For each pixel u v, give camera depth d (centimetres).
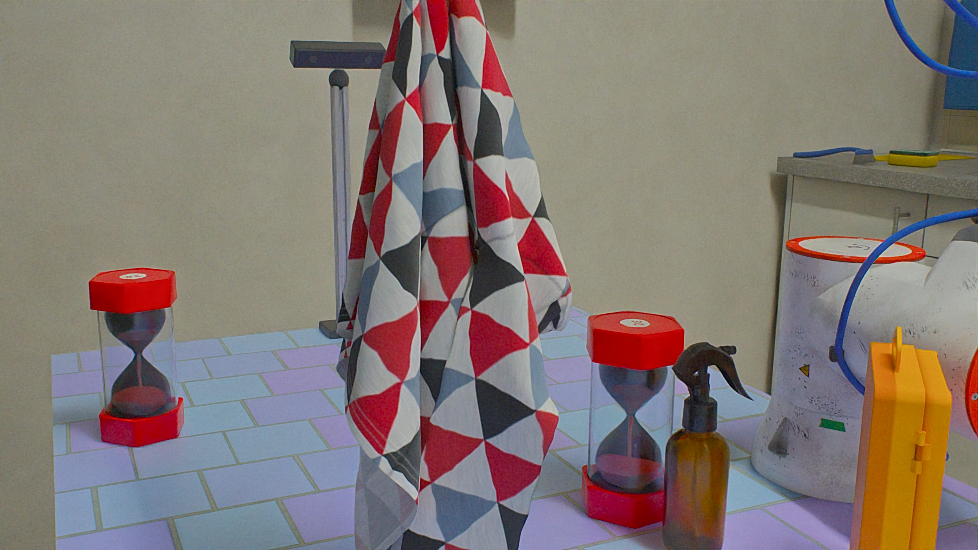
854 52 261.7
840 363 78.6
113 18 183.9
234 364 119.2
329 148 206.5
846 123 265.6
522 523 56.1
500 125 54.4
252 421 100.0
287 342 129.0
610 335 74.9
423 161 55.0
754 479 87.0
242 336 131.6
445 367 55.8
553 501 82.1
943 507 82.0
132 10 185.0
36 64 180.1
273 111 199.9
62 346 192.1
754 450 89.6
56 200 186.2
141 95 188.7
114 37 184.7
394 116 53.6
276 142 201.5
